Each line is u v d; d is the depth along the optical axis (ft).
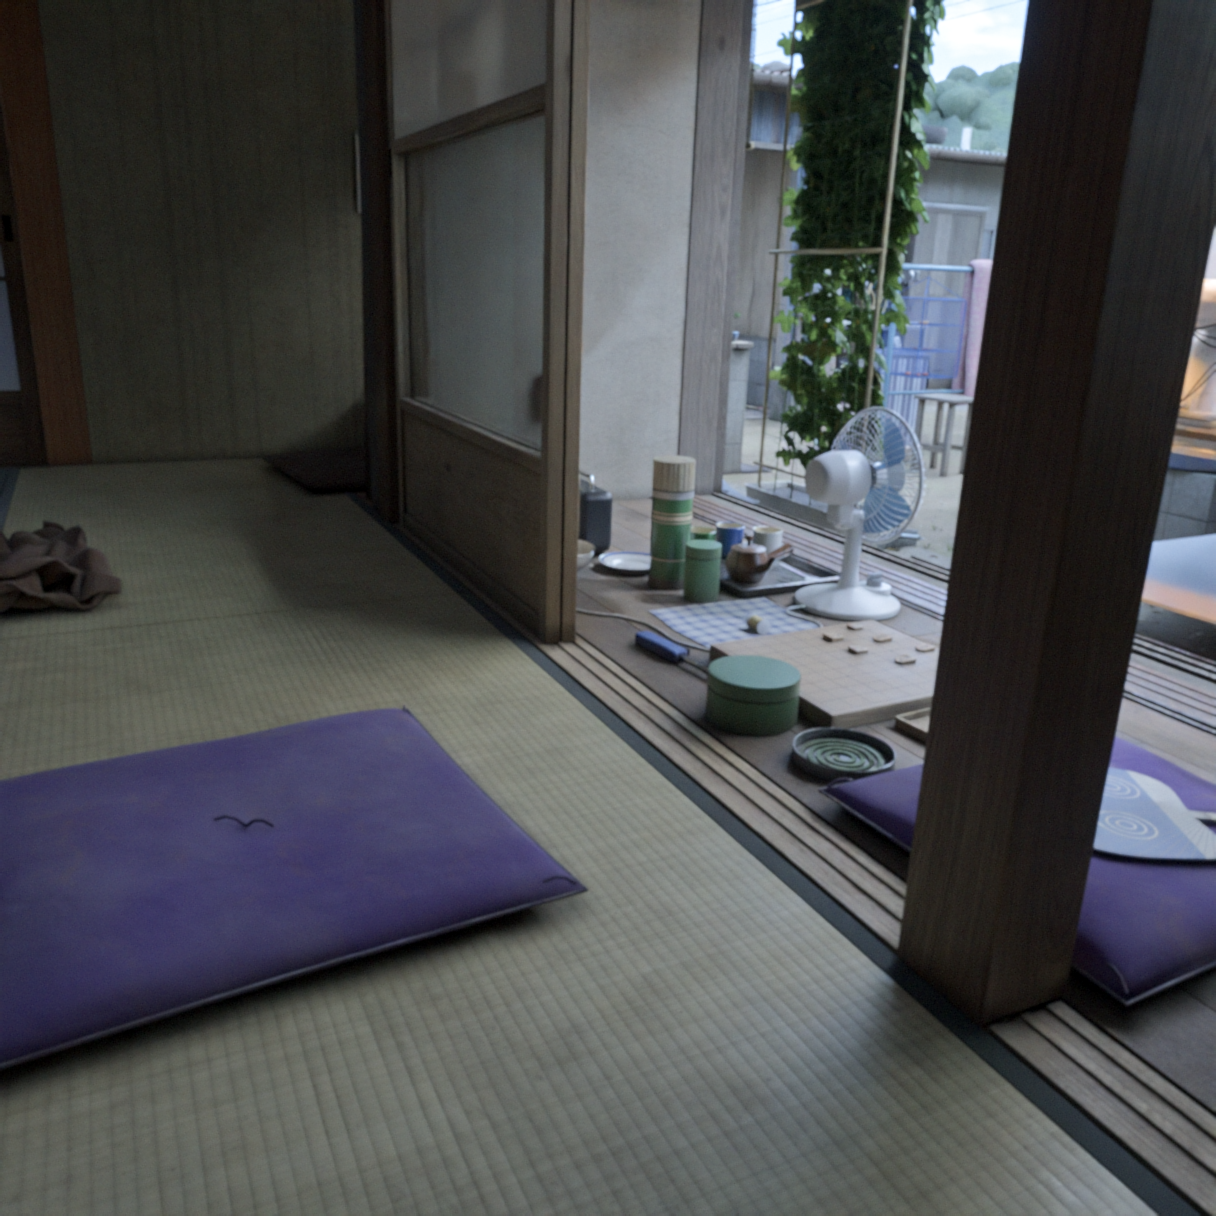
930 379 37.909
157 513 8.848
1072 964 3.189
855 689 5.262
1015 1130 2.649
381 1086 2.721
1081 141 2.398
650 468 10.085
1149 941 3.179
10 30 9.546
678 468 6.894
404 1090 2.711
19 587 6.015
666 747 4.750
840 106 13.359
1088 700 2.798
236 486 10.035
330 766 4.087
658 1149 2.554
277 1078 2.736
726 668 5.049
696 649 6.028
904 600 7.121
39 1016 2.723
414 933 3.212
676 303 9.702
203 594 6.722
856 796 4.125
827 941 3.386
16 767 4.357
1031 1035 3.004
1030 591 2.669
